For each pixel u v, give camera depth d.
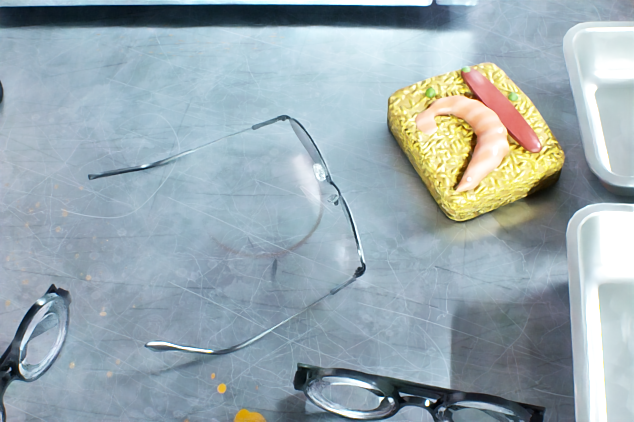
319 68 0.787
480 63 0.785
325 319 0.666
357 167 0.733
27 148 0.752
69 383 0.645
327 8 0.822
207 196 0.723
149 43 0.807
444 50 0.793
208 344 0.658
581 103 0.706
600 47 0.755
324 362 0.649
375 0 0.798
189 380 0.644
